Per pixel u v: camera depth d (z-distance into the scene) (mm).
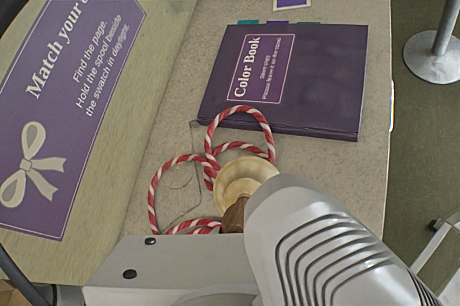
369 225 421
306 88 507
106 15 455
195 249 158
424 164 1252
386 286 81
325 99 489
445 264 1091
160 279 131
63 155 413
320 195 82
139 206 547
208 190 517
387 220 1223
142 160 582
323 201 81
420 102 1350
